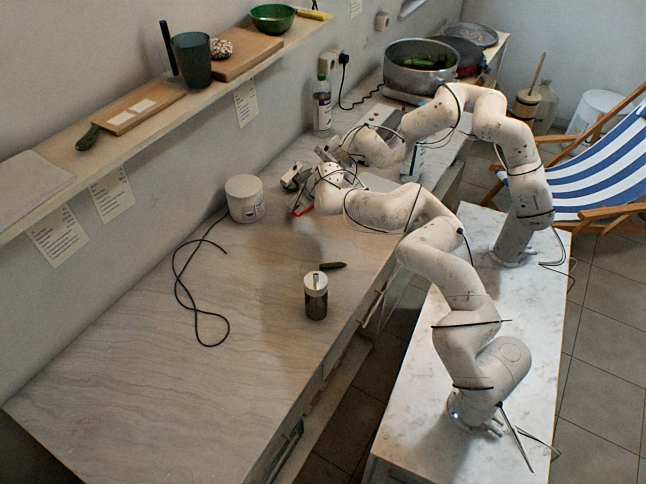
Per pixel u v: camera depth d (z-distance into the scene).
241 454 0.940
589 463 1.707
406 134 1.218
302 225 1.424
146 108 0.918
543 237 1.527
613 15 2.731
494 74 2.987
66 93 0.864
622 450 1.739
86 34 0.852
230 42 1.058
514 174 1.148
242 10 1.211
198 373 1.070
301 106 1.704
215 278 1.273
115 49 0.921
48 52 0.802
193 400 1.023
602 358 2.025
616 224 2.252
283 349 1.116
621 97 2.929
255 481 1.026
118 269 1.180
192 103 0.956
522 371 0.871
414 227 1.978
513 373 0.858
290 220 1.440
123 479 0.903
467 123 1.848
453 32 2.789
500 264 1.435
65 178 0.771
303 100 1.699
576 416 1.838
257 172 1.610
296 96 1.642
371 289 1.336
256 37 1.149
